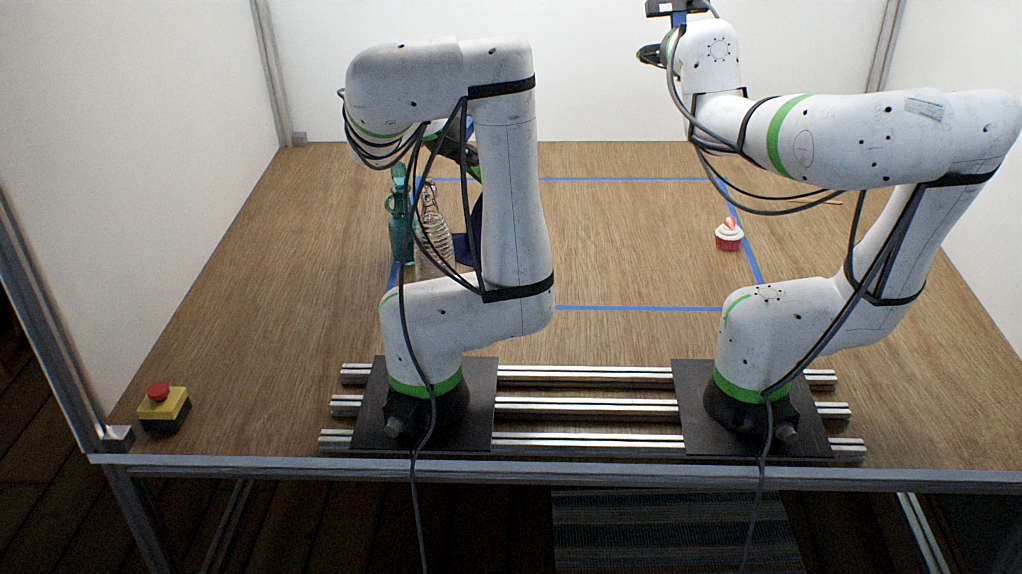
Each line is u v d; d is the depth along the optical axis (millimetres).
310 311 1816
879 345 1672
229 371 1656
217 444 1491
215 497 2406
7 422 2686
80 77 1458
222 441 1496
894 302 1288
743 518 2287
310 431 1512
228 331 1764
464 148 1254
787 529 2247
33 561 2240
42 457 2555
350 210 2181
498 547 2238
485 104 1263
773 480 1460
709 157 2382
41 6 1346
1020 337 1627
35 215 1334
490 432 1448
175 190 1824
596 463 1432
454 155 1796
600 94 2403
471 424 1465
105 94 1539
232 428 1523
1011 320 1659
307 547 2254
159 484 2453
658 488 2376
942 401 1534
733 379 1393
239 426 1527
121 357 1602
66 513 2372
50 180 1373
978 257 1790
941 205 1135
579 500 2348
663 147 2443
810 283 1365
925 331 1705
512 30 2306
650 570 2158
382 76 1184
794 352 1342
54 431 2648
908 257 1227
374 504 2370
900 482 1450
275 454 1467
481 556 2216
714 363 1456
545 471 1450
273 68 2363
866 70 2323
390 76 1186
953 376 1590
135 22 1647
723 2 2233
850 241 1157
